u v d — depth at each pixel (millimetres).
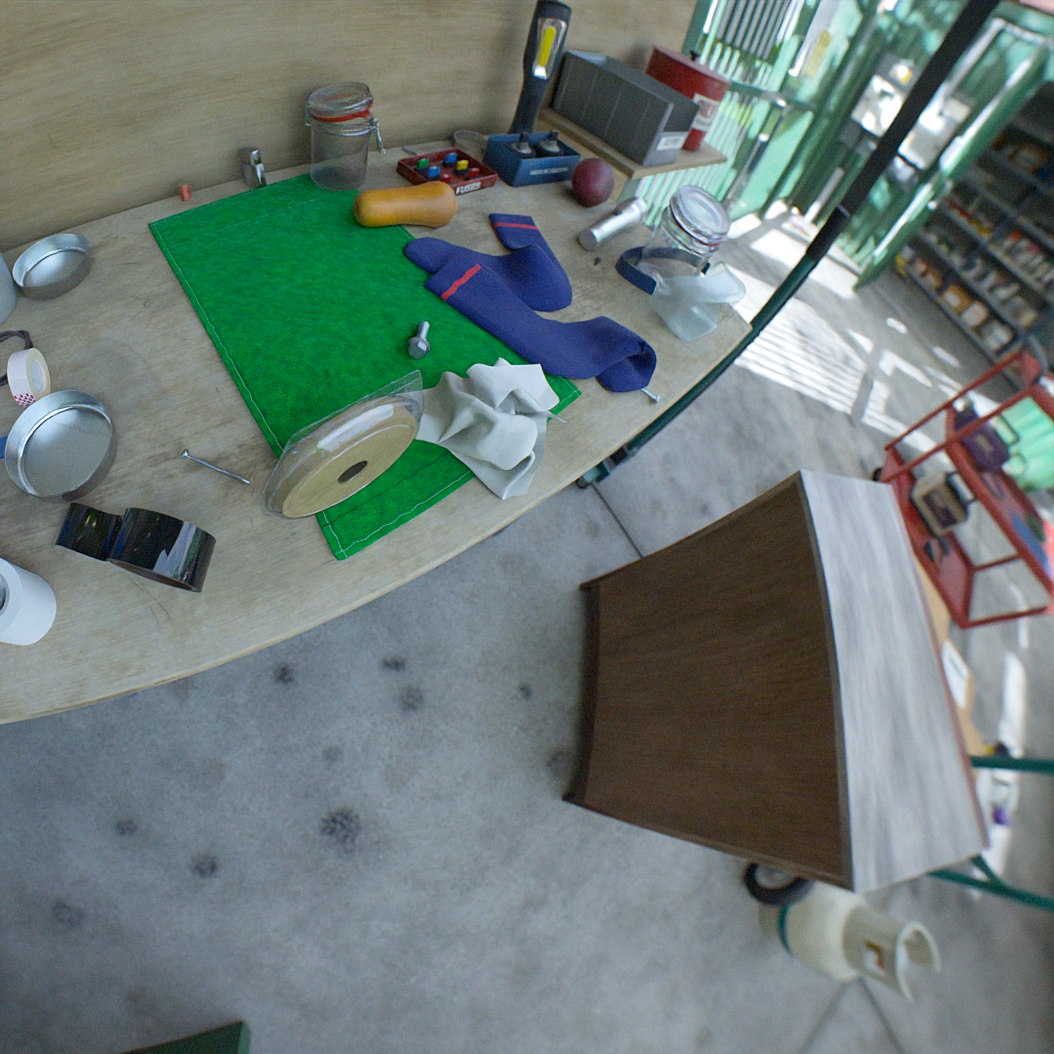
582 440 343
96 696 243
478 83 634
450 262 461
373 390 384
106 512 328
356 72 558
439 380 387
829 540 327
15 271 492
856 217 1829
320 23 487
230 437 367
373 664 950
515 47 596
